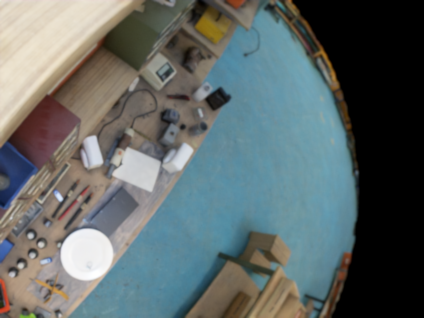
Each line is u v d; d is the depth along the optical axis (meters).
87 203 1.038
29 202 0.727
